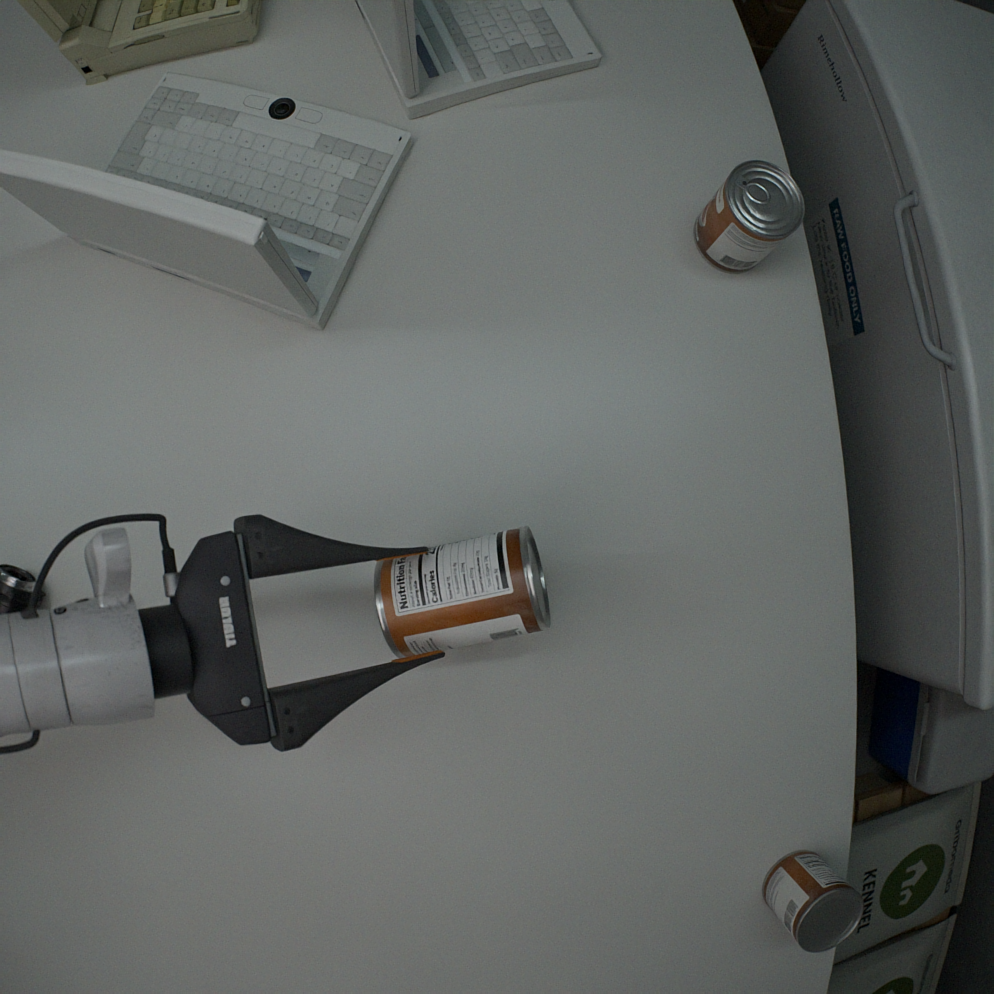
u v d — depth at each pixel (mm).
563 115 710
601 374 702
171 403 696
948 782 1250
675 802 690
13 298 697
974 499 719
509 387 700
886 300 873
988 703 697
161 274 699
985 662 701
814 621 698
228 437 695
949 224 712
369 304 701
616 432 700
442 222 705
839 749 694
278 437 696
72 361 695
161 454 694
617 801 689
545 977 682
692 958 684
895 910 1271
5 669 349
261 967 678
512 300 703
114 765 683
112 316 697
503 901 685
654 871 687
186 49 685
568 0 716
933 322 773
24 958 670
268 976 678
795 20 904
